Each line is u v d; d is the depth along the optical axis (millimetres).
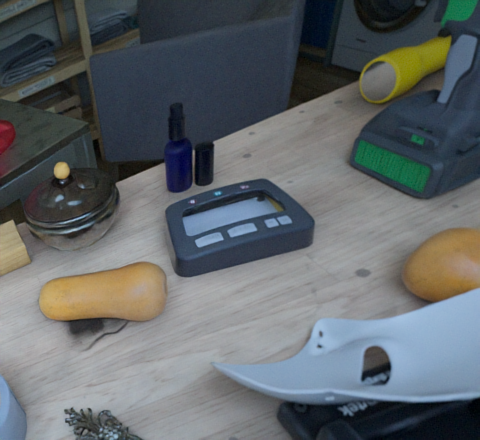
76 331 424
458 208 378
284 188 468
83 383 381
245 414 316
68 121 743
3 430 324
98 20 2059
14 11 1838
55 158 720
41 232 485
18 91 2071
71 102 2212
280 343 345
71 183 472
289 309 364
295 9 1242
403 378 259
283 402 294
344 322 311
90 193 466
